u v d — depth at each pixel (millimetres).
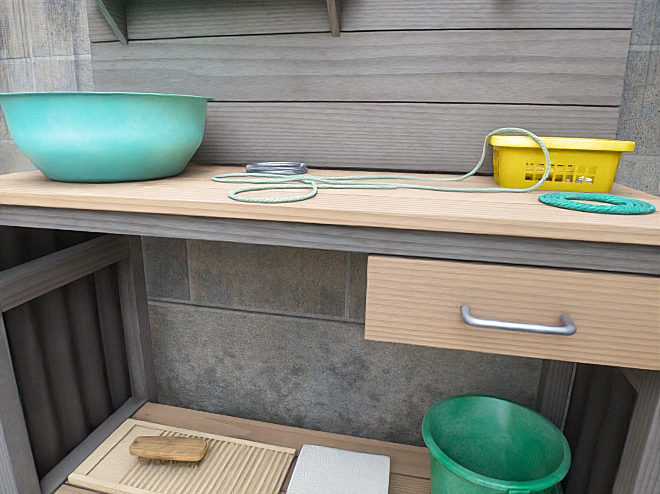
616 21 673
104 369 1026
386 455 931
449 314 482
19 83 1103
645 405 480
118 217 546
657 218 443
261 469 867
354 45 769
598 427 741
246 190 569
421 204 496
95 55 880
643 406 485
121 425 983
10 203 561
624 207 470
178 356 1196
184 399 1230
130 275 1013
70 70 1061
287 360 1122
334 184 645
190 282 1142
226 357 1161
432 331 492
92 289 965
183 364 1199
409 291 486
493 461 820
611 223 415
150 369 1105
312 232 495
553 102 723
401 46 753
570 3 681
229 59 823
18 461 732
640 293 433
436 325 489
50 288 780
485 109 749
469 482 630
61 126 562
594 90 705
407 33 745
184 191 564
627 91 819
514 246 451
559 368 849
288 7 776
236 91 836
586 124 721
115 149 591
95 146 580
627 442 513
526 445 775
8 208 581
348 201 507
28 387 813
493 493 627
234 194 545
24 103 558
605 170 605
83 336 947
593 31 684
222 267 1109
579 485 784
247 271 1096
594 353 458
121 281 1023
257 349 1134
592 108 712
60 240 875
